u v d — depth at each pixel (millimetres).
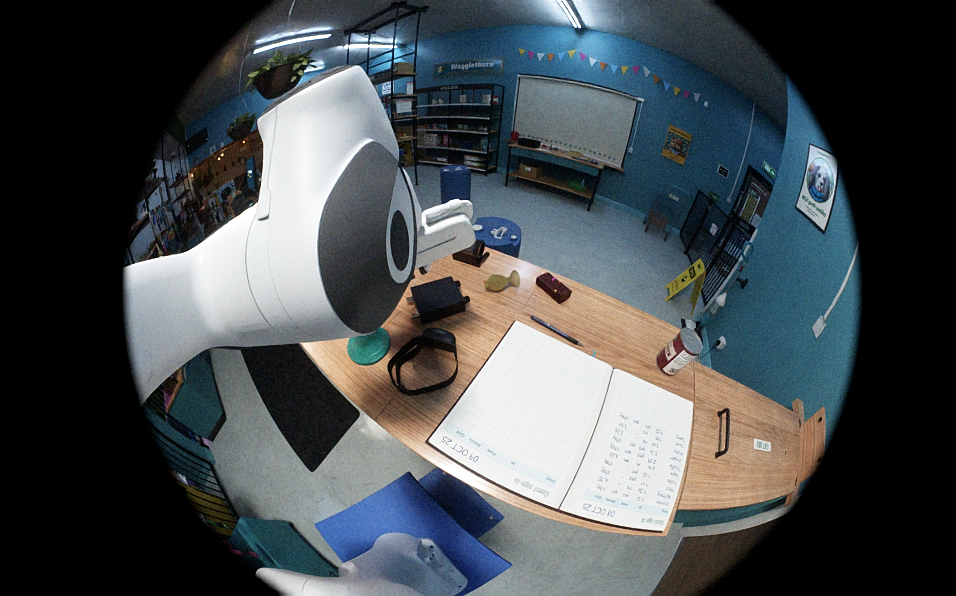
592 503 245
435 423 354
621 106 2577
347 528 251
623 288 2113
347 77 65
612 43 1747
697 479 236
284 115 54
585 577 442
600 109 2802
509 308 558
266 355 1206
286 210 64
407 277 126
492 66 2933
